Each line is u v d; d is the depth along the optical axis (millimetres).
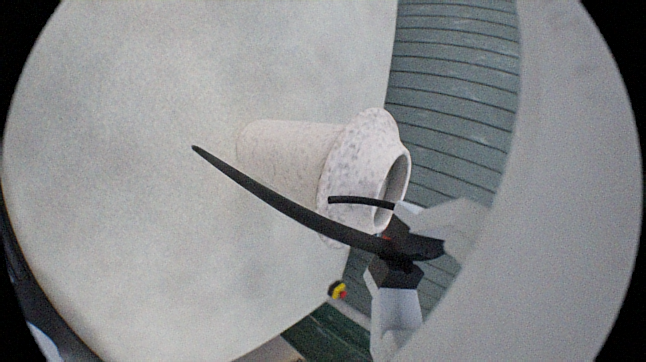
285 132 265
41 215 85
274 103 374
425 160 892
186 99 247
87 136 141
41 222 84
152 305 282
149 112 210
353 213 193
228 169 118
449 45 677
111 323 197
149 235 262
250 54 293
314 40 376
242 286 476
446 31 661
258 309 560
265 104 360
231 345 513
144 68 175
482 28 530
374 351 51
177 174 279
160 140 239
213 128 302
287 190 266
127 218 225
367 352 1016
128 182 215
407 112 910
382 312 59
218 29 229
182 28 187
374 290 69
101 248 189
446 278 866
